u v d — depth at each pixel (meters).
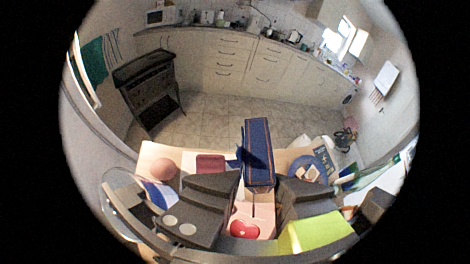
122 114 0.772
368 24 0.707
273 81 1.420
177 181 0.215
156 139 0.921
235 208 0.184
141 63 0.550
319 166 0.306
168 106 1.026
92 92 0.140
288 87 1.511
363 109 1.503
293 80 1.417
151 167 0.179
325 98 1.748
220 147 1.064
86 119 0.105
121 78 0.411
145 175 0.190
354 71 1.713
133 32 0.635
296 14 1.109
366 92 1.407
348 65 1.720
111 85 0.554
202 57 1.094
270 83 1.443
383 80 0.789
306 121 1.612
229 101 1.530
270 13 1.143
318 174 0.286
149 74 0.572
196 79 1.301
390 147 0.542
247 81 1.397
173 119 1.138
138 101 0.574
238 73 1.298
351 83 1.456
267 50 1.089
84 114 0.095
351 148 1.403
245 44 1.029
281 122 1.475
